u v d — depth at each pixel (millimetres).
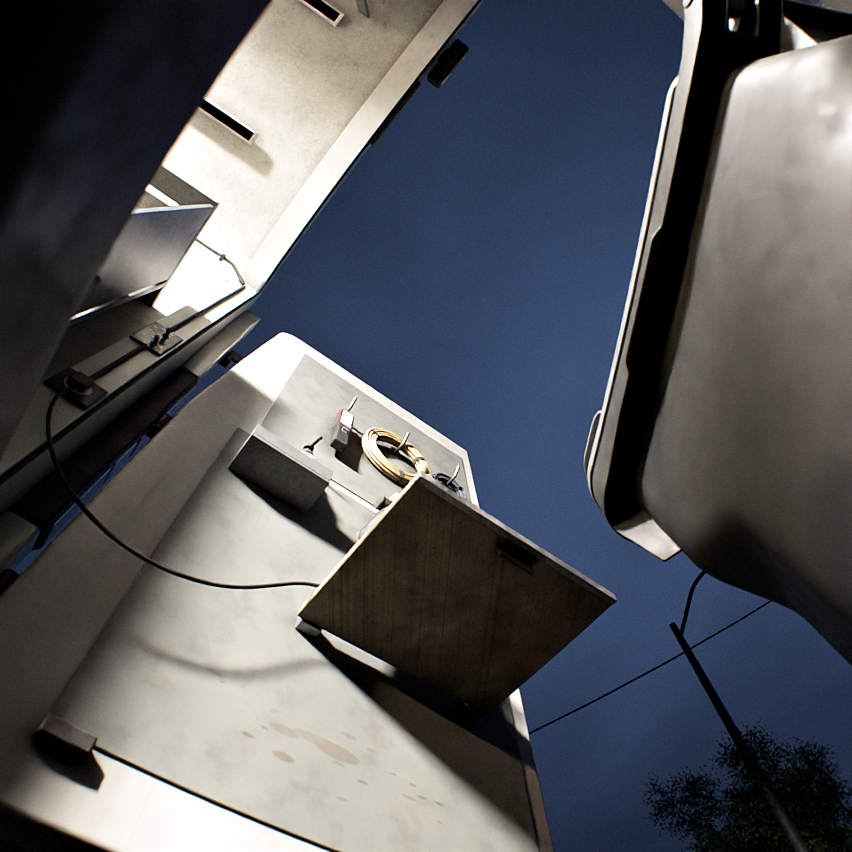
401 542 944
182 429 1274
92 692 667
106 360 1137
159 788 629
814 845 5546
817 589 540
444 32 1850
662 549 852
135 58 185
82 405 964
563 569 971
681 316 830
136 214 1068
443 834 818
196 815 630
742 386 677
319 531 1294
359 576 966
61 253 236
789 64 609
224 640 874
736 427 683
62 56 156
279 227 2077
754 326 660
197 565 968
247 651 886
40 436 848
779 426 606
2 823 521
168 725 698
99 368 1098
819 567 528
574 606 1004
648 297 847
